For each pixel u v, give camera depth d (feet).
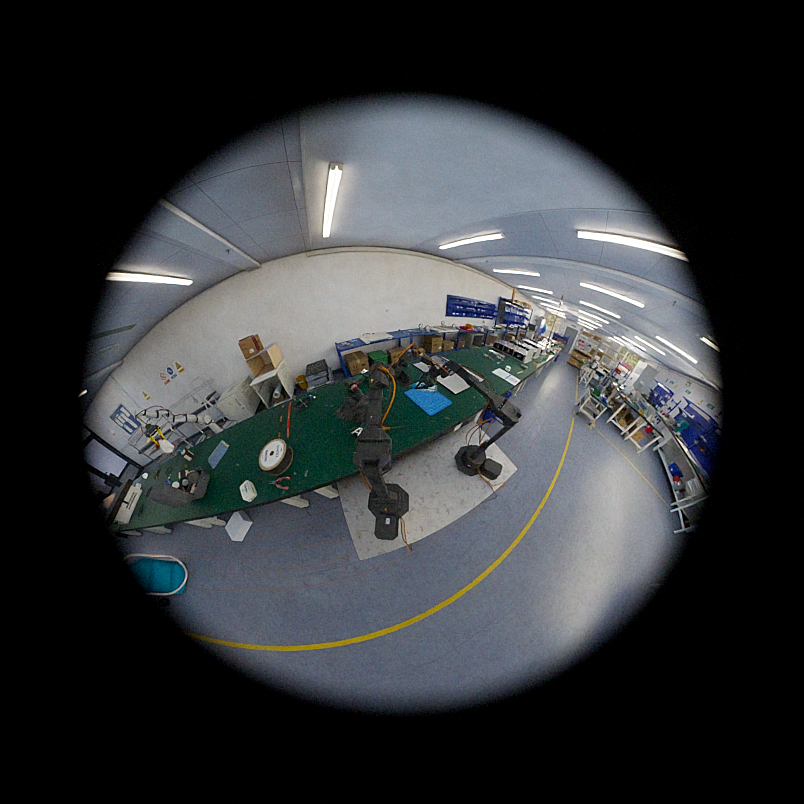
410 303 9.050
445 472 2.310
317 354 8.299
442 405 3.086
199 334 2.677
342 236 3.451
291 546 2.186
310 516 3.084
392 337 8.481
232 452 1.951
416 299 9.007
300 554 2.072
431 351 10.813
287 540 2.295
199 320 2.321
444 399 3.237
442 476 2.257
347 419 2.827
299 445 2.328
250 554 1.463
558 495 2.741
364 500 1.962
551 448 4.307
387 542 1.446
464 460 2.339
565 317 16.196
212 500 0.983
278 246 2.436
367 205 1.701
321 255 4.426
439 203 1.608
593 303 3.711
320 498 3.607
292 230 1.890
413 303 9.143
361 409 2.803
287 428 2.631
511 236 2.353
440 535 2.813
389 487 2.124
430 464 2.454
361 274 6.268
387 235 3.986
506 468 2.188
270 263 3.278
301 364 8.066
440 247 5.145
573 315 11.138
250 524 2.224
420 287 8.432
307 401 3.196
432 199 1.463
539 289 7.934
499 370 4.407
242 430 2.508
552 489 3.000
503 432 1.566
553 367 11.555
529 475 3.699
